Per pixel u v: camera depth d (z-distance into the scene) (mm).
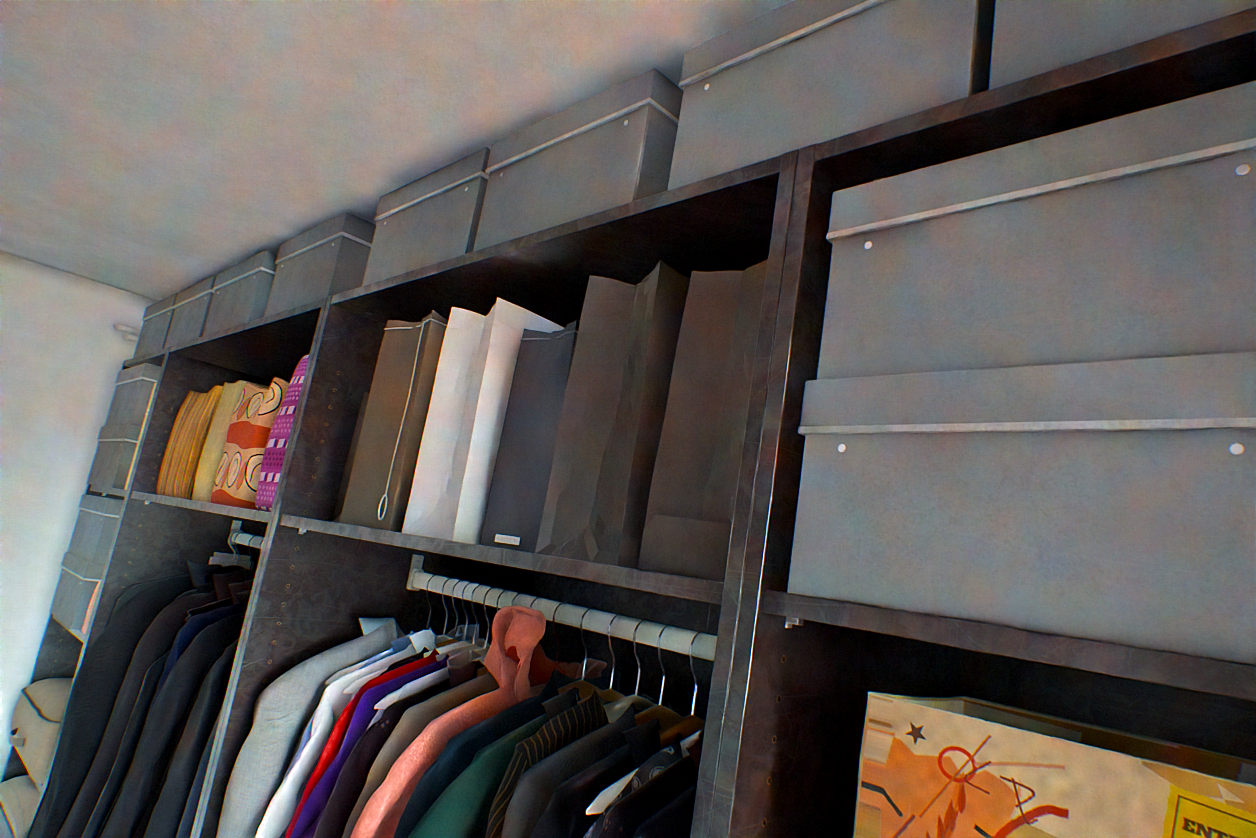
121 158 1527
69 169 1623
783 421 668
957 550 550
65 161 1586
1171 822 441
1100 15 572
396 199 1354
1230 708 860
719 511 743
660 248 953
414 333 1250
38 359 2366
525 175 1082
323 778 1122
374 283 1316
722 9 876
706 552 729
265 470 1499
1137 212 525
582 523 871
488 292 1218
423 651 1307
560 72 1035
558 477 906
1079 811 473
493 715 1091
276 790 1224
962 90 634
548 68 1031
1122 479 491
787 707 661
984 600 529
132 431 2215
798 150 728
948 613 544
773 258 716
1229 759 559
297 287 1601
